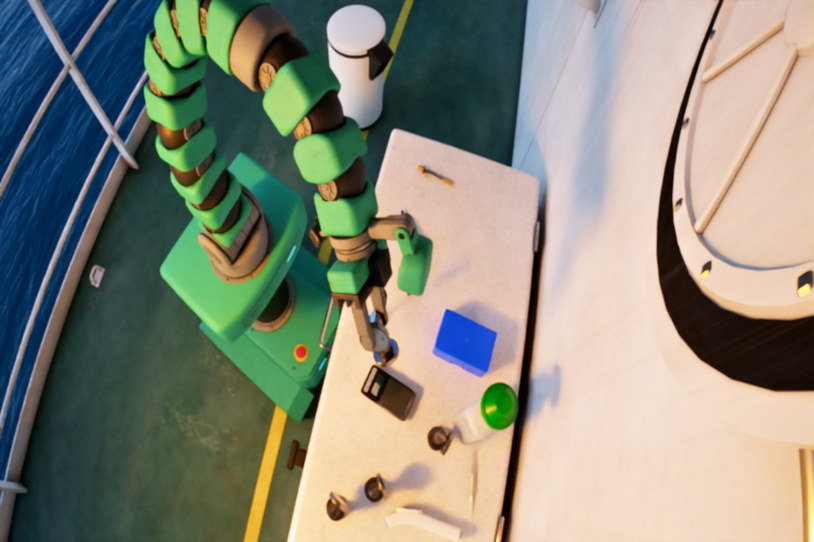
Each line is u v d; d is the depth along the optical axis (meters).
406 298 1.006
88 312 1.429
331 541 0.796
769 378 0.136
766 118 0.197
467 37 2.224
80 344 1.378
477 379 0.959
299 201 1.029
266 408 1.431
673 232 0.291
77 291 1.450
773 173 0.179
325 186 0.499
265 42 0.443
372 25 1.562
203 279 0.924
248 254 0.899
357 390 0.917
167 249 1.581
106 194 1.565
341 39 1.515
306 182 1.772
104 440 1.274
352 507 0.827
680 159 0.313
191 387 1.410
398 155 1.146
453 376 0.955
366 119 1.852
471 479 0.873
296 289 1.352
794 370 0.122
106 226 1.573
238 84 1.925
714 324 0.194
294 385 1.348
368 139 1.889
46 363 1.294
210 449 1.346
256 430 1.398
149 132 1.770
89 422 1.283
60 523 1.117
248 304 0.927
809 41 0.158
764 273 0.158
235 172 1.034
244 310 0.922
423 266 0.531
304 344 1.294
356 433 0.883
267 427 1.408
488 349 0.933
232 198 0.791
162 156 0.647
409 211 1.089
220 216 0.771
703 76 0.312
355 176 0.504
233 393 1.430
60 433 1.238
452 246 1.070
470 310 1.016
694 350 0.205
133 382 1.374
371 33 1.545
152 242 1.582
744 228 0.195
